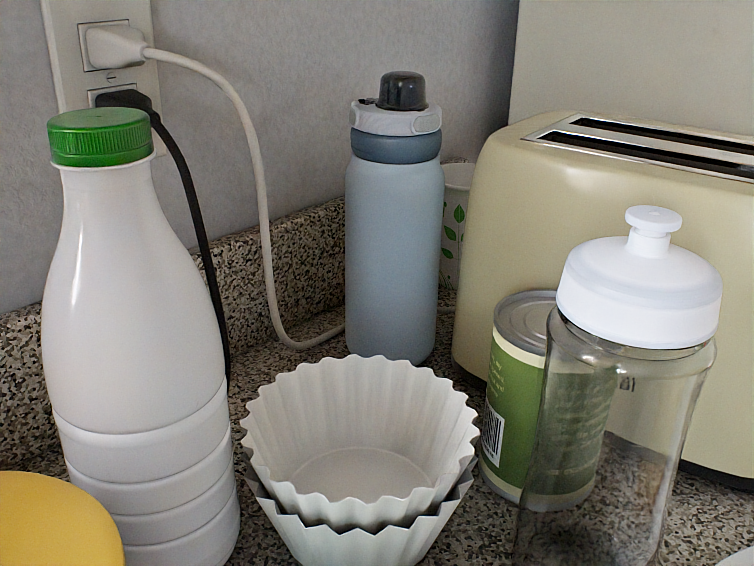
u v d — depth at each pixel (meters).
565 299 0.295
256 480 0.368
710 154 0.437
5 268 0.418
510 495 0.423
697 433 0.425
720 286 0.279
